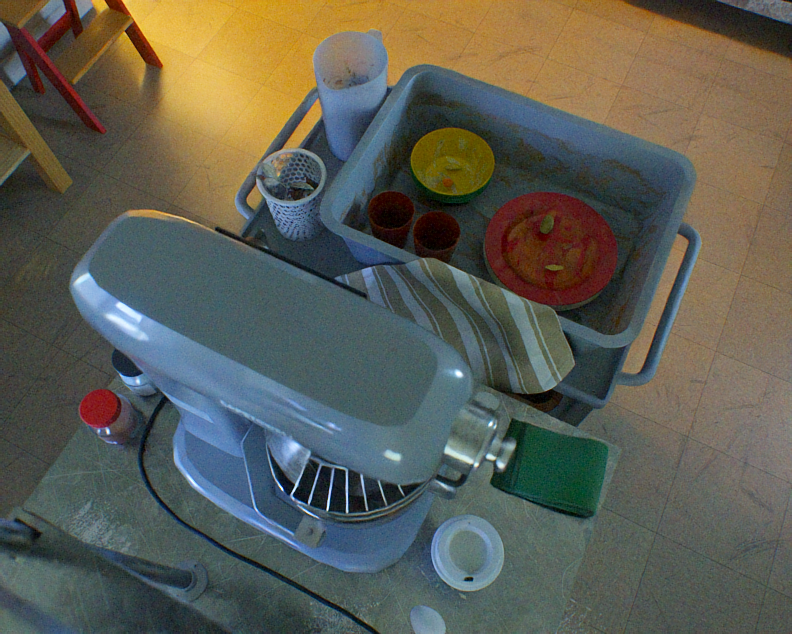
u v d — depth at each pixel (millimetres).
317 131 1323
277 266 649
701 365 2072
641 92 2535
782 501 1898
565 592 985
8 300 2176
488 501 1041
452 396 607
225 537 1020
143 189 2358
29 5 2095
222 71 2589
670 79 2562
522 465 1047
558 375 1065
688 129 2460
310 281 642
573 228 1204
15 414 2014
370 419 582
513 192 1268
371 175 1183
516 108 1180
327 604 974
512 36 2660
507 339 1051
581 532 1021
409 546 987
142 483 1055
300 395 592
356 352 608
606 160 1178
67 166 2401
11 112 2008
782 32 2662
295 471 723
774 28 2671
